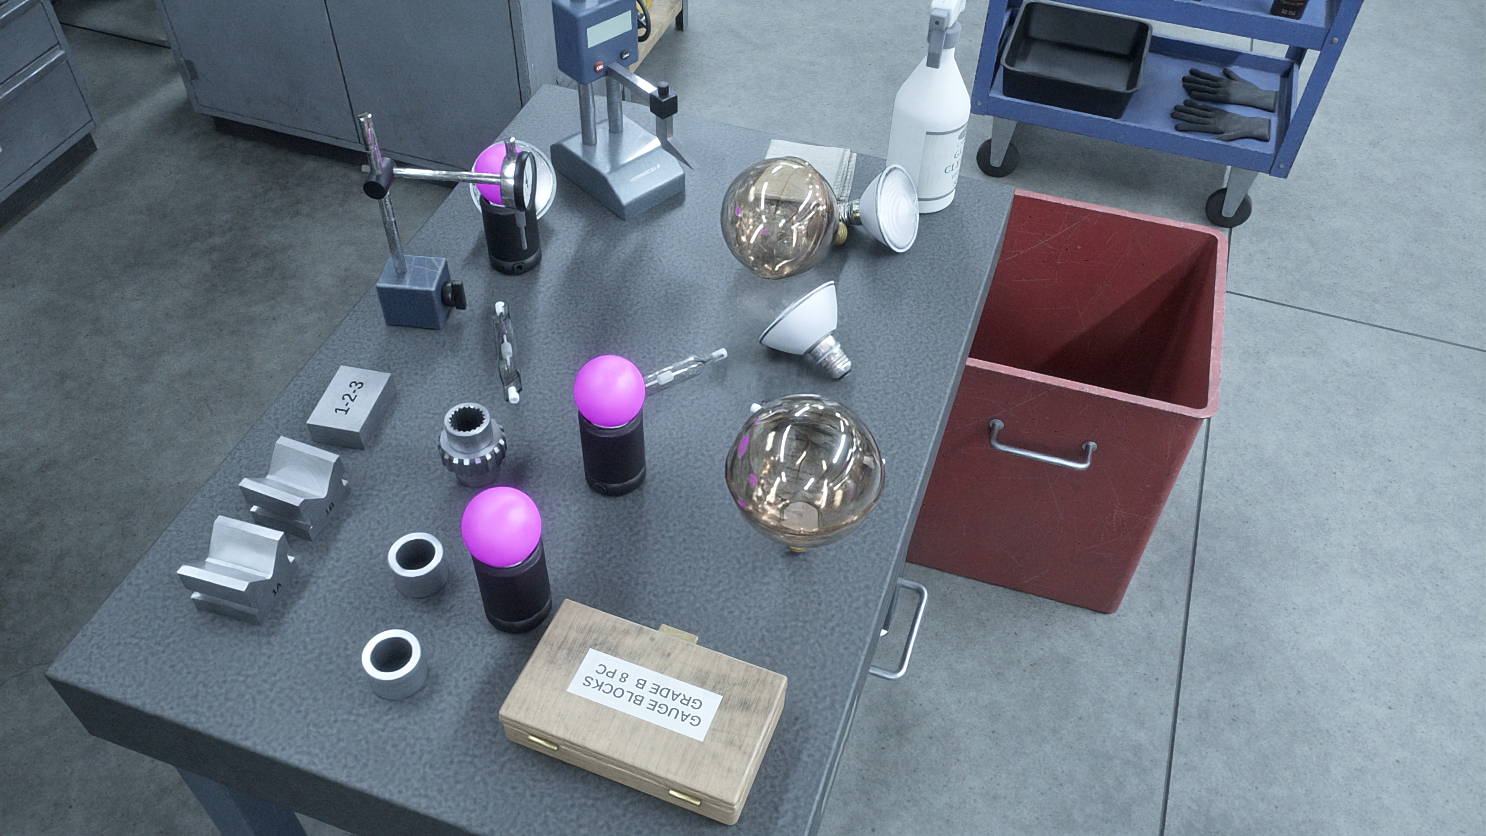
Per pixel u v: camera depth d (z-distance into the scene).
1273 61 2.875
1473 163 3.008
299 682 0.951
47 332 2.488
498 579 0.927
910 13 3.445
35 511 2.176
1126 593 2.109
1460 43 3.401
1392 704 1.972
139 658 0.962
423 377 1.180
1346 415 2.411
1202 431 2.373
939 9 1.181
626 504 1.079
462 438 1.039
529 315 1.243
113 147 2.926
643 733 0.882
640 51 3.089
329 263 2.654
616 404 0.995
